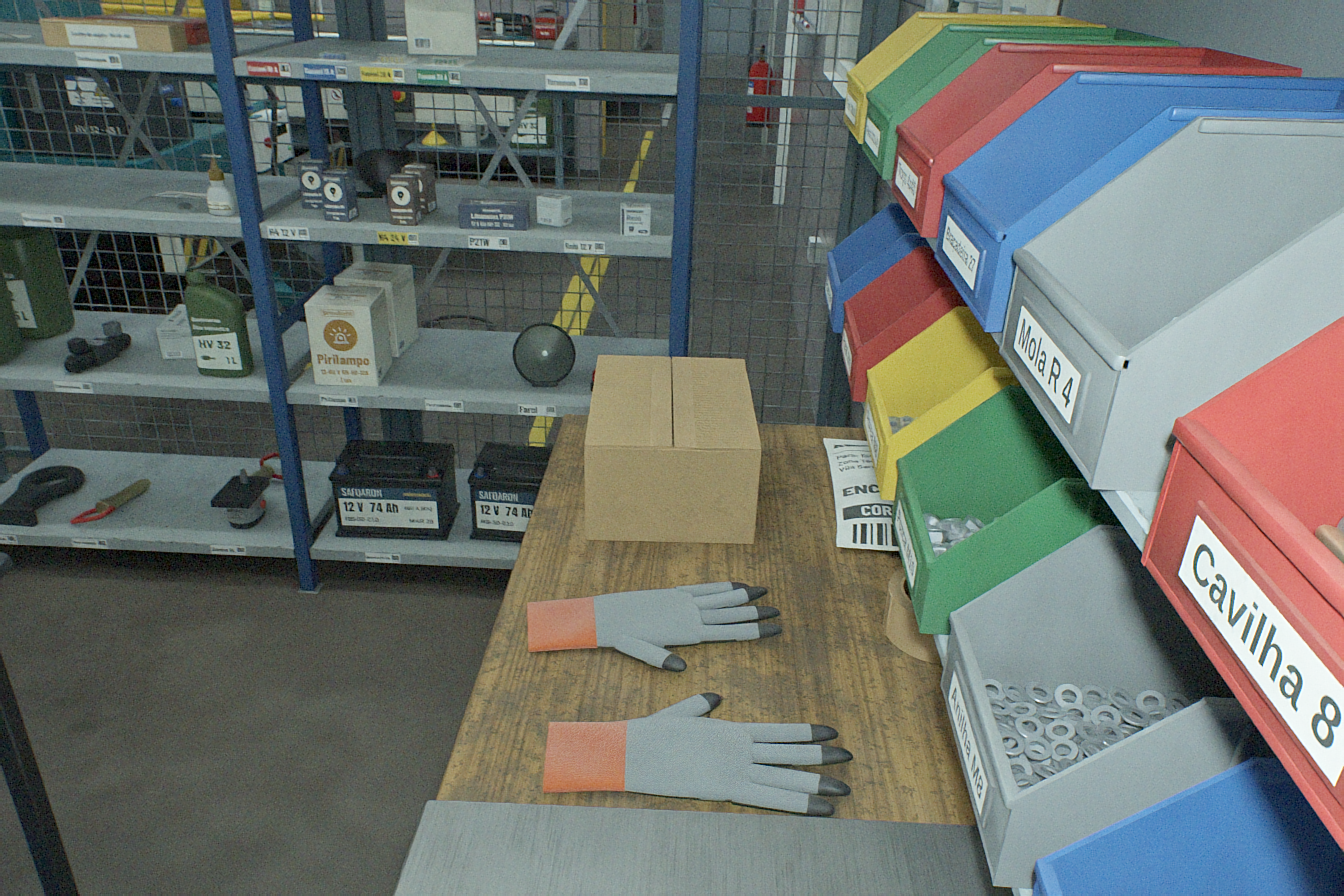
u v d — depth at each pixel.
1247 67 0.679
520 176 2.470
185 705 2.145
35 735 2.058
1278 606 0.268
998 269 0.545
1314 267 0.357
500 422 3.423
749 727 0.850
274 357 2.231
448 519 2.546
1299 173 0.482
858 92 1.098
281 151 3.992
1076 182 0.523
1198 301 0.512
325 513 2.659
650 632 0.959
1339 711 0.241
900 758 0.847
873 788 0.816
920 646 0.959
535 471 2.449
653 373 1.262
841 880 0.647
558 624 0.973
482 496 2.463
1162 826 0.424
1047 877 0.432
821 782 0.794
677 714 0.863
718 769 0.803
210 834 1.846
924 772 0.834
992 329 0.560
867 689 0.923
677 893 0.637
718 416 1.154
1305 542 0.260
